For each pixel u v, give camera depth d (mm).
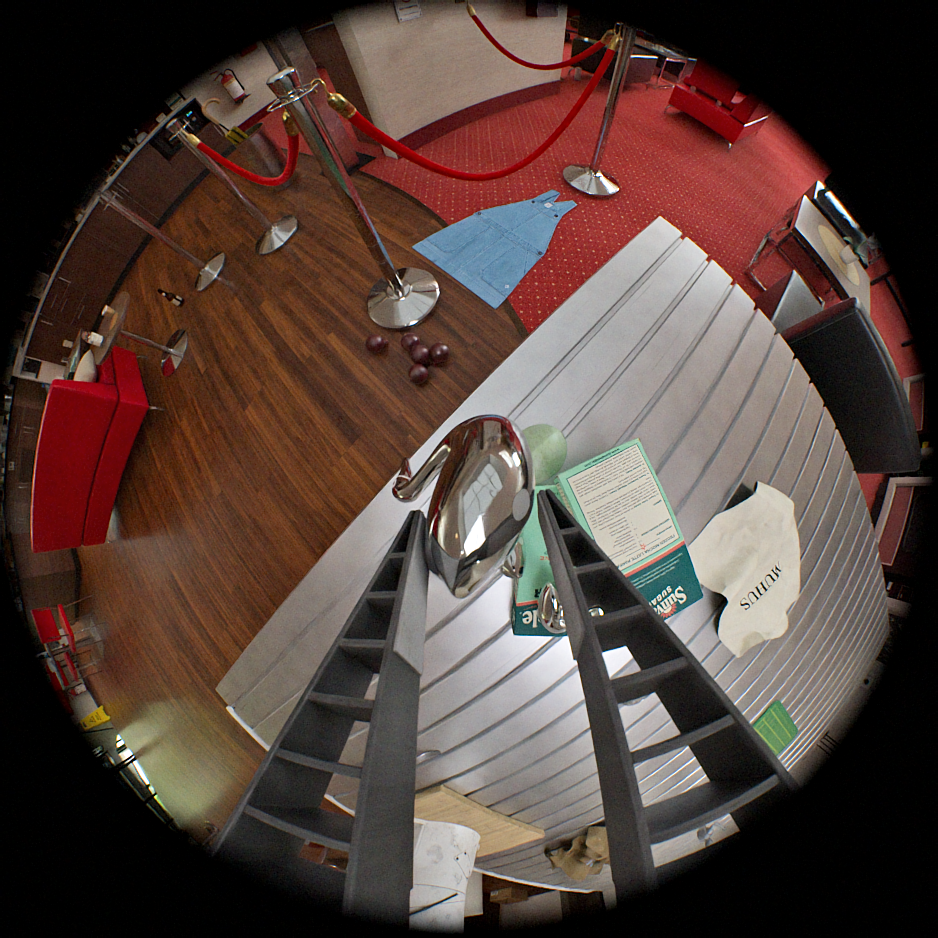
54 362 1155
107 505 1122
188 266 1334
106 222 894
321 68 1533
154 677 1232
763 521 273
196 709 1166
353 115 338
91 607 1407
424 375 1022
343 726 55
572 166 1028
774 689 263
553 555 83
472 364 1065
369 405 1097
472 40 550
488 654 330
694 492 313
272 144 923
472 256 1084
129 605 1274
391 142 458
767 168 898
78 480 831
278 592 1107
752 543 293
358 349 1116
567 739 309
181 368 1253
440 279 1097
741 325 311
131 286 1487
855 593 243
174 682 1196
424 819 302
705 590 303
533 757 312
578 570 69
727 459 309
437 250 1102
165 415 1252
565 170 1038
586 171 981
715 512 317
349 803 335
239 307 1217
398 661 60
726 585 270
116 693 1368
